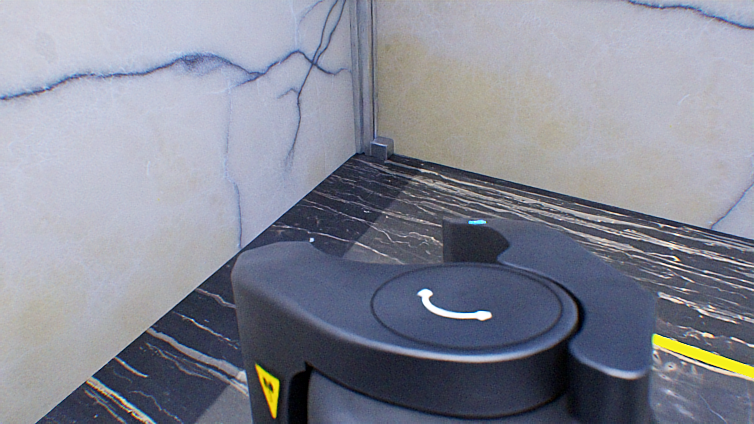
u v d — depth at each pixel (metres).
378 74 0.968
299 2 0.748
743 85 0.683
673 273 0.723
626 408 0.067
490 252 0.144
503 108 0.875
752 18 0.640
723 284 0.703
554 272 0.103
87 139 0.504
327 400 0.084
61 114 0.473
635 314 0.083
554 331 0.079
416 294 0.097
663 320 0.648
